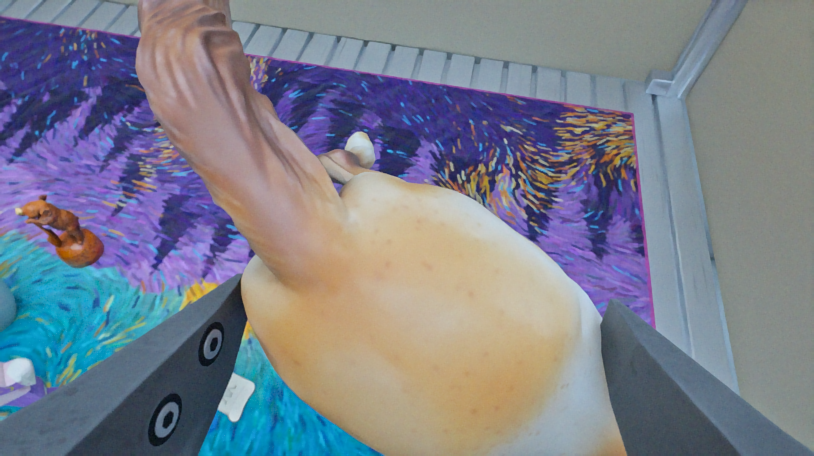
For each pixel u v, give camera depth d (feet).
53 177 2.002
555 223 1.976
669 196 2.096
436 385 0.251
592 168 2.152
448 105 2.340
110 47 2.477
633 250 1.919
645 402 0.286
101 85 2.319
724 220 1.891
